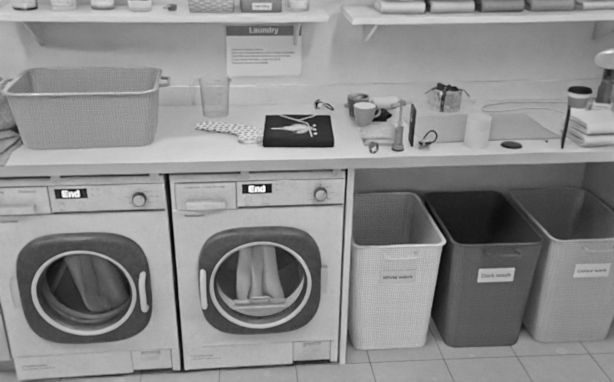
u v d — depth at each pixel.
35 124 2.167
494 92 2.799
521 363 2.640
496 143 2.322
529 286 2.609
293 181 2.233
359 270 2.516
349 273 2.649
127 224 2.253
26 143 2.209
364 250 2.470
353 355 2.667
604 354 2.704
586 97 2.588
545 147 2.288
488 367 2.614
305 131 2.320
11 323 2.380
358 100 2.502
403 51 2.705
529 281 2.593
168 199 2.303
